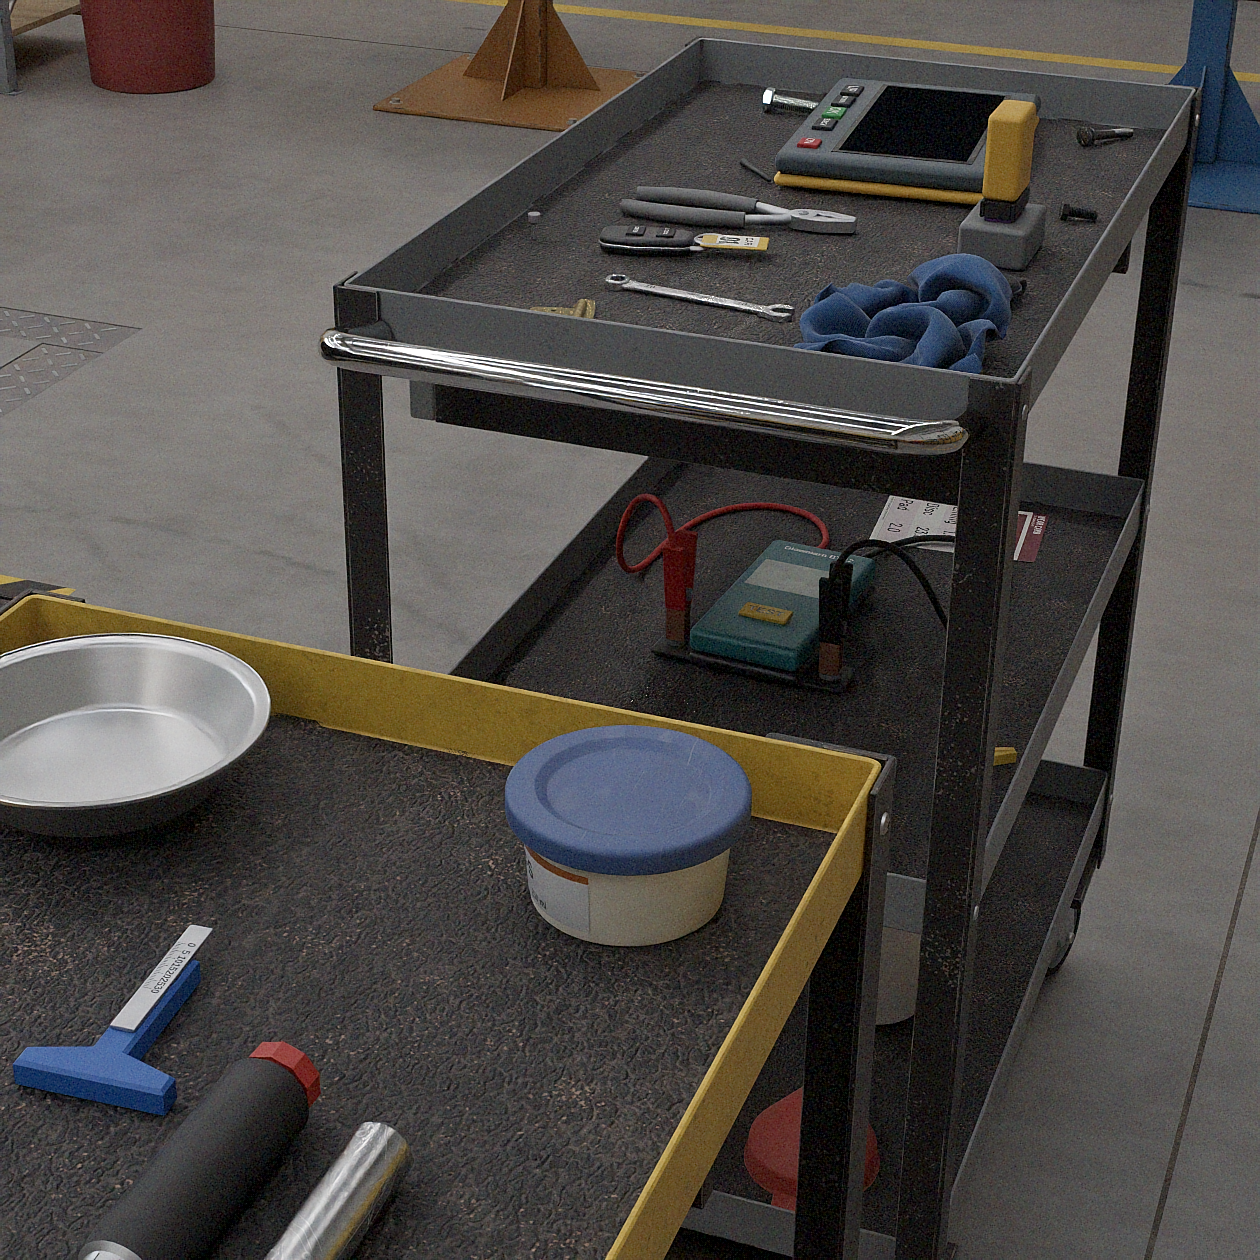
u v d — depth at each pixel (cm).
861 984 101.8
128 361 383.5
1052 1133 215.8
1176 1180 210.3
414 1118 84.5
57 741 105.0
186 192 464.1
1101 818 227.6
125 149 489.6
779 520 214.4
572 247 170.5
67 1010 89.9
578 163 187.3
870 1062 106.9
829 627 183.7
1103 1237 203.7
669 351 145.4
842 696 185.5
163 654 107.4
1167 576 318.1
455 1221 79.8
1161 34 588.5
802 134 186.5
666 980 92.0
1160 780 271.1
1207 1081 222.8
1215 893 250.8
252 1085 80.9
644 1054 87.9
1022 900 215.3
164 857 99.3
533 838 92.2
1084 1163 212.2
